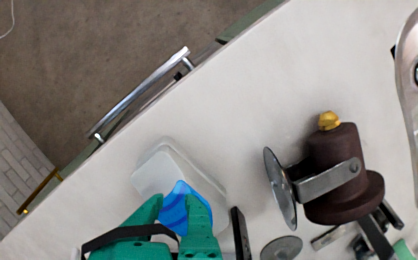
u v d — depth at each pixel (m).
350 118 0.232
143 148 0.269
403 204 0.267
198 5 1.014
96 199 0.303
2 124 1.208
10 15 1.081
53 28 1.101
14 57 1.173
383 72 0.206
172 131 0.259
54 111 1.270
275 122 0.244
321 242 0.301
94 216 0.315
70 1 1.044
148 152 0.260
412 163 0.239
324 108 0.233
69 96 1.229
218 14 1.020
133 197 0.295
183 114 0.251
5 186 1.017
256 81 0.232
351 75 0.215
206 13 1.024
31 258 0.388
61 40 1.122
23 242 0.370
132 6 1.039
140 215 0.151
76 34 1.107
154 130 0.261
